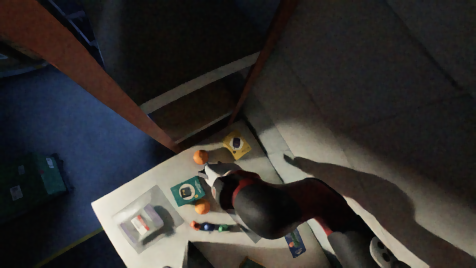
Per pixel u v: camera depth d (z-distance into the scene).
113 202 0.630
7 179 0.975
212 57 0.333
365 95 0.244
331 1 0.207
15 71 1.330
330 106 0.327
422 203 0.219
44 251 1.168
